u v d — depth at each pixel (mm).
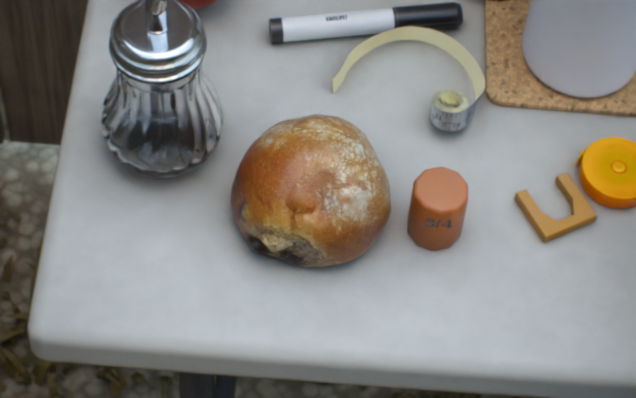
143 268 981
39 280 976
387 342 960
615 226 1017
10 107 1829
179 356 960
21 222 1876
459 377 962
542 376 959
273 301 972
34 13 1689
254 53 1084
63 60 1753
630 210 1024
